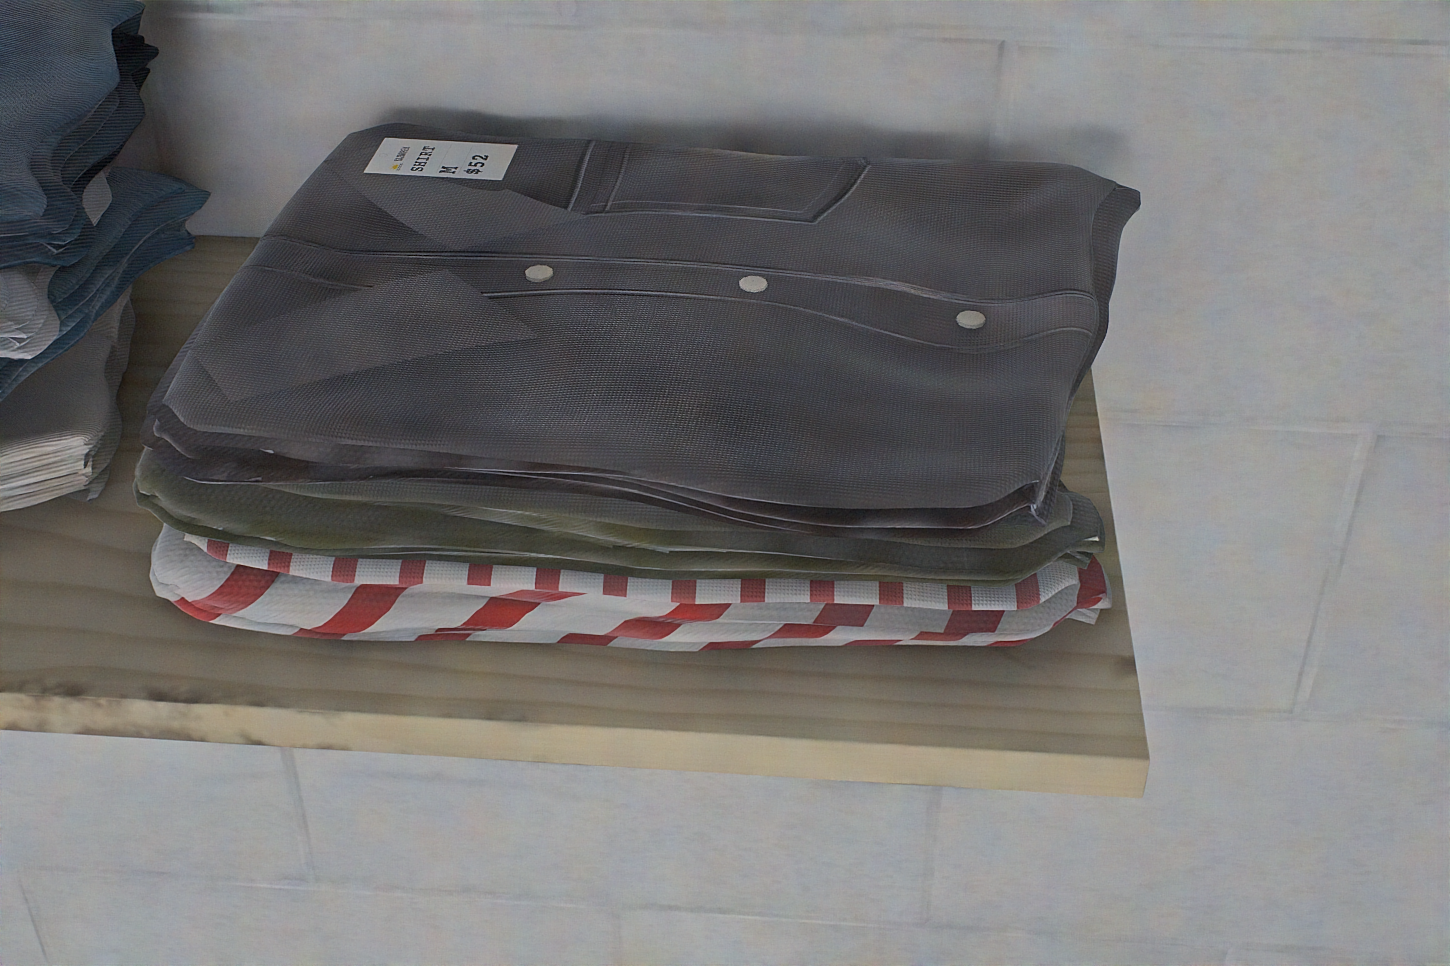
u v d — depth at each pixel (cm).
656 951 121.0
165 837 118.2
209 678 63.8
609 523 62.6
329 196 75.4
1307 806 108.1
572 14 82.4
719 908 117.9
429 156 78.1
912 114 83.9
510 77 84.5
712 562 62.4
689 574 63.7
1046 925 116.3
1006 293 70.6
